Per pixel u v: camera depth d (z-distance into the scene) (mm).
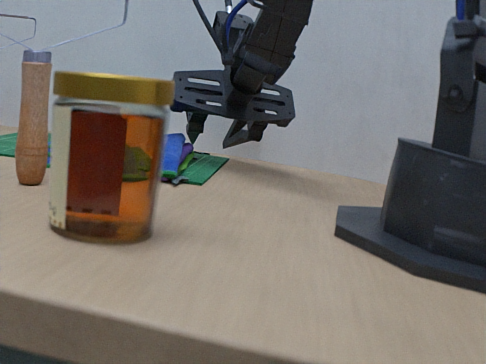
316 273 316
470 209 322
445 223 335
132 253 328
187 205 454
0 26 866
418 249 353
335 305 270
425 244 351
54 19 825
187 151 627
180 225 393
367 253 364
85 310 253
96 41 810
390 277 318
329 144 712
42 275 286
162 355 243
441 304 279
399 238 377
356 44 652
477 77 371
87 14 802
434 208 341
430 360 215
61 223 344
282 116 612
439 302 282
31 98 455
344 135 699
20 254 314
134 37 784
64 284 276
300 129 724
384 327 247
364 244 369
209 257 330
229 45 605
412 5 597
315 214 465
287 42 492
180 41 758
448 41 320
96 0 789
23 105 460
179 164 576
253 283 293
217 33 624
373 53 645
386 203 402
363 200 555
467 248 330
